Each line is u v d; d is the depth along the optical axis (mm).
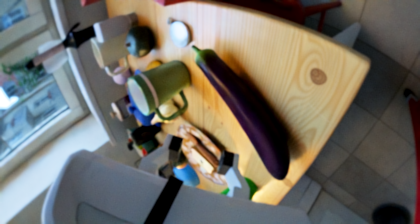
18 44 412
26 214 519
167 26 307
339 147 984
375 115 721
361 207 1039
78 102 791
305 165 265
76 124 850
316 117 210
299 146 255
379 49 556
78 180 102
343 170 1035
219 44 253
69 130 819
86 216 92
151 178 123
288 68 202
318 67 174
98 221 94
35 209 561
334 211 1123
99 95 649
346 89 163
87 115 898
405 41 445
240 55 240
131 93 332
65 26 383
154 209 104
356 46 632
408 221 725
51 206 79
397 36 463
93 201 98
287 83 215
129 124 860
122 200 106
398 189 752
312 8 441
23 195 531
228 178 164
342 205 1150
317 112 205
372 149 812
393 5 406
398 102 594
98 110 654
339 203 1163
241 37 221
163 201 110
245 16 198
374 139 779
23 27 386
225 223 116
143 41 336
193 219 112
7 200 487
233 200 129
